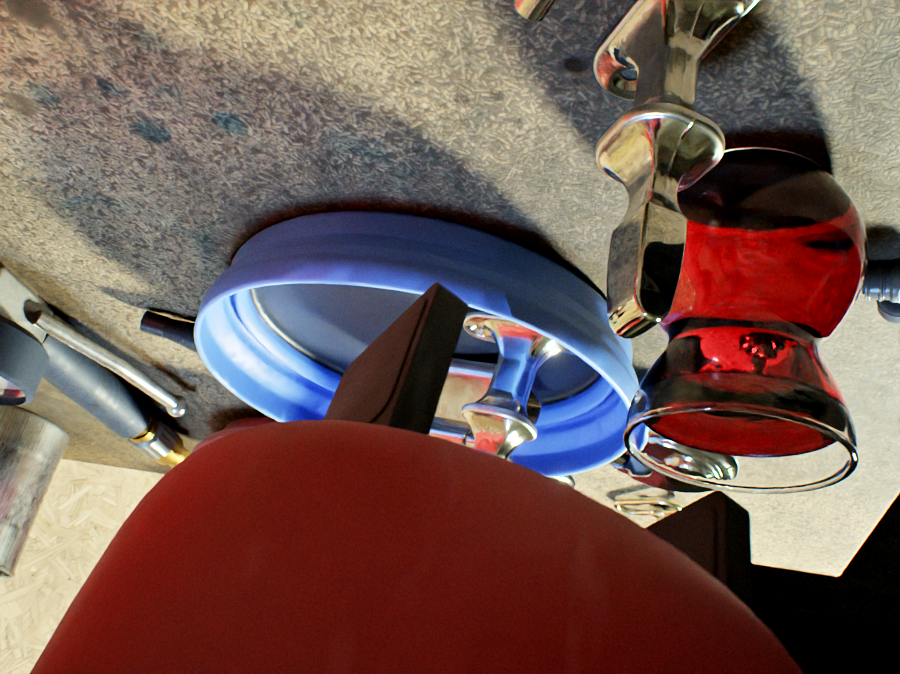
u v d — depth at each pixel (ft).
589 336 1.020
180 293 1.349
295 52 0.842
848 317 1.037
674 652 0.209
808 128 0.792
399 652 0.183
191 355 1.557
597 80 0.781
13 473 2.000
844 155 0.812
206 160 1.028
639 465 1.437
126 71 0.918
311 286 1.216
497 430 1.064
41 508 2.667
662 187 0.631
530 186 0.945
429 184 0.979
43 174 1.130
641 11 0.706
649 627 0.209
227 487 0.218
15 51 0.928
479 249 1.010
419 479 0.218
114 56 0.902
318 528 0.204
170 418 1.891
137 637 0.189
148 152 1.038
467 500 0.216
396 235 1.010
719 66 0.751
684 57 0.676
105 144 1.042
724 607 0.235
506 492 0.222
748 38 0.720
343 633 0.184
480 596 0.196
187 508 0.217
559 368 1.281
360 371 0.330
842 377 1.160
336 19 0.794
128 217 1.180
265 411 1.391
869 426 1.264
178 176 1.069
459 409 1.267
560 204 0.961
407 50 0.809
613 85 0.779
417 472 0.220
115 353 1.624
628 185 0.662
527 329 1.106
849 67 0.725
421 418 0.274
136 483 3.121
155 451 1.861
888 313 0.943
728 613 0.234
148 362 1.630
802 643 15.274
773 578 12.317
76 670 0.190
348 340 1.337
